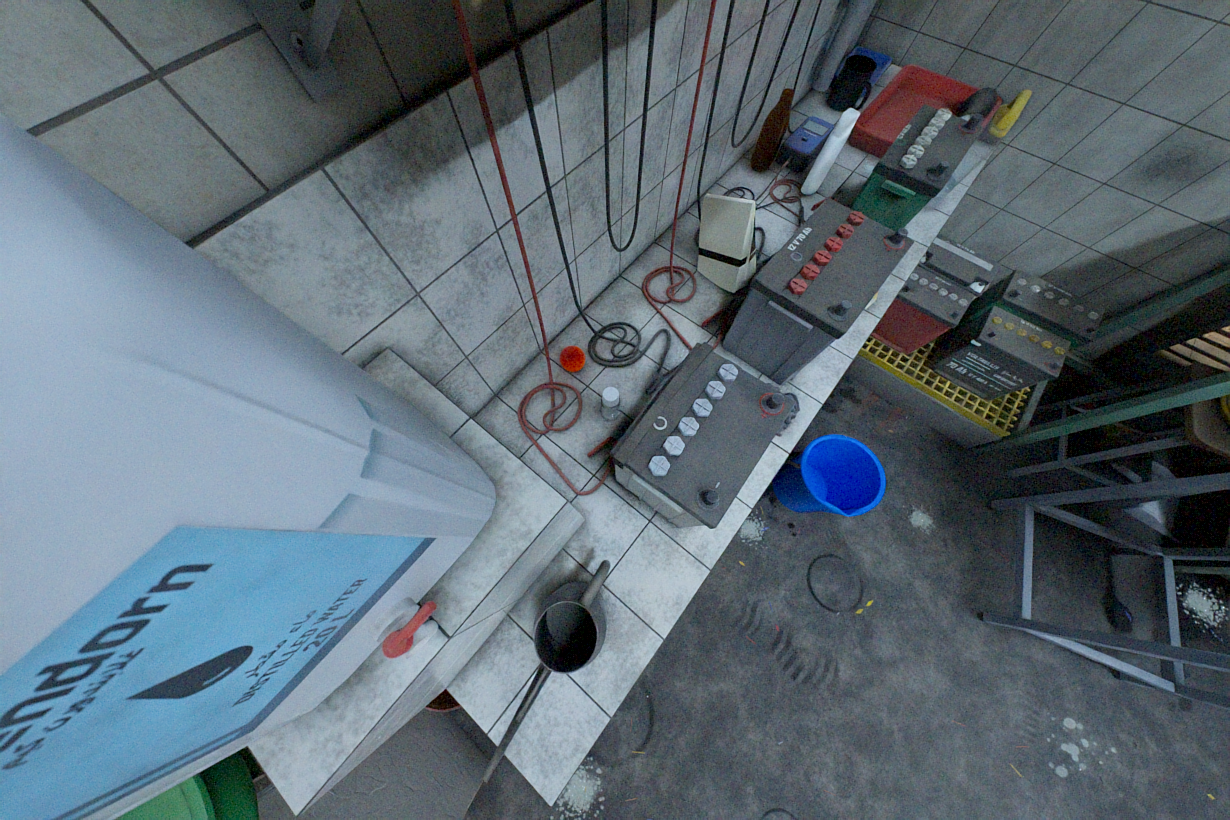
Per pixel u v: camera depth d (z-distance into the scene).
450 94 0.322
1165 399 0.885
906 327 1.251
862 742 1.055
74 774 0.134
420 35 0.288
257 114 0.246
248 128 0.247
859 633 1.154
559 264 0.608
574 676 0.542
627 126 0.532
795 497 1.181
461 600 0.335
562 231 0.560
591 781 1.026
